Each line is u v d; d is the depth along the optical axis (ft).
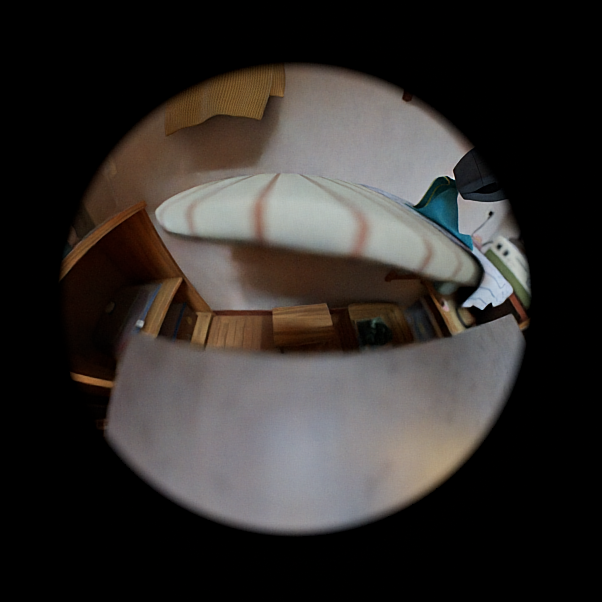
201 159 0.672
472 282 0.220
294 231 0.186
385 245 0.178
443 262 0.178
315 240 0.190
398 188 0.956
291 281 2.267
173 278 1.758
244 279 2.134
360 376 0.180
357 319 3.263
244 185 0.297
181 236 0.242
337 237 0.181
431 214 0.390
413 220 0.253
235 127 0.516
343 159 0.807
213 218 0.186
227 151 0.680
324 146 0.719
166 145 0.431
